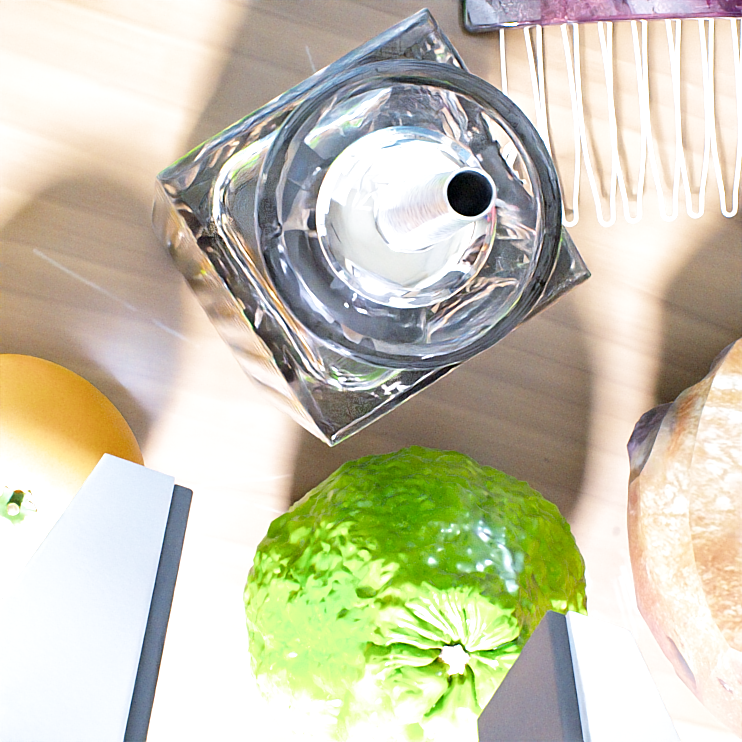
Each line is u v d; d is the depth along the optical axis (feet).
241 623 1.007
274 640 0.857
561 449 1.036
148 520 0.415
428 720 0.800
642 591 0.895
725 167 1.045
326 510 0.867
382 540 0.830
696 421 0.917
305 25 0.997
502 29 1.004
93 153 0.980
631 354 1.041
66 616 0.371
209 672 1.005
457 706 0.803
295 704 0.855
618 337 1.039
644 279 1.040
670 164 1.039
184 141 0.989
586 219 1.032
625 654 0.455
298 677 0.848
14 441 0.824
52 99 0.975
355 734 0.840
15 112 0.971
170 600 0.396
